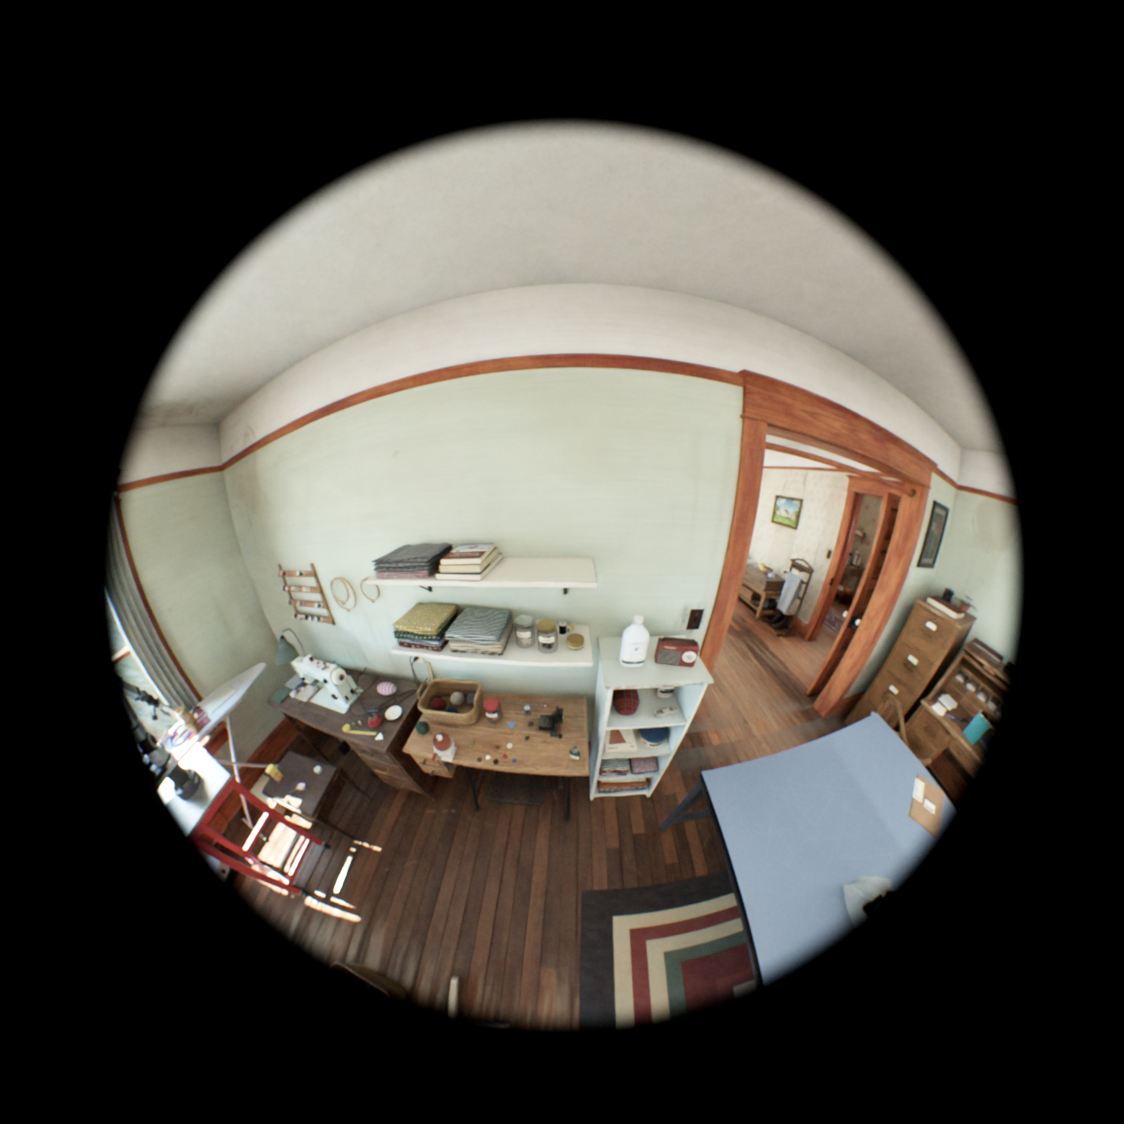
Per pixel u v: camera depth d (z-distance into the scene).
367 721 0.970
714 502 0.881
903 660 0.912
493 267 0.475
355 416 0.773
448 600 1.096
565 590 0.998
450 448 0.840
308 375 0.669
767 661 2.308
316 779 0.792
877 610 1.109
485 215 0.264
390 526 0.965
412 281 0.455
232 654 0.925
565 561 0.938
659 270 0.473
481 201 0.216
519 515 0.936
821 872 0.265
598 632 1.130
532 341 0.683
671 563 0.988
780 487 3.001
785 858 0.369
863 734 0.660
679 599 1.051
